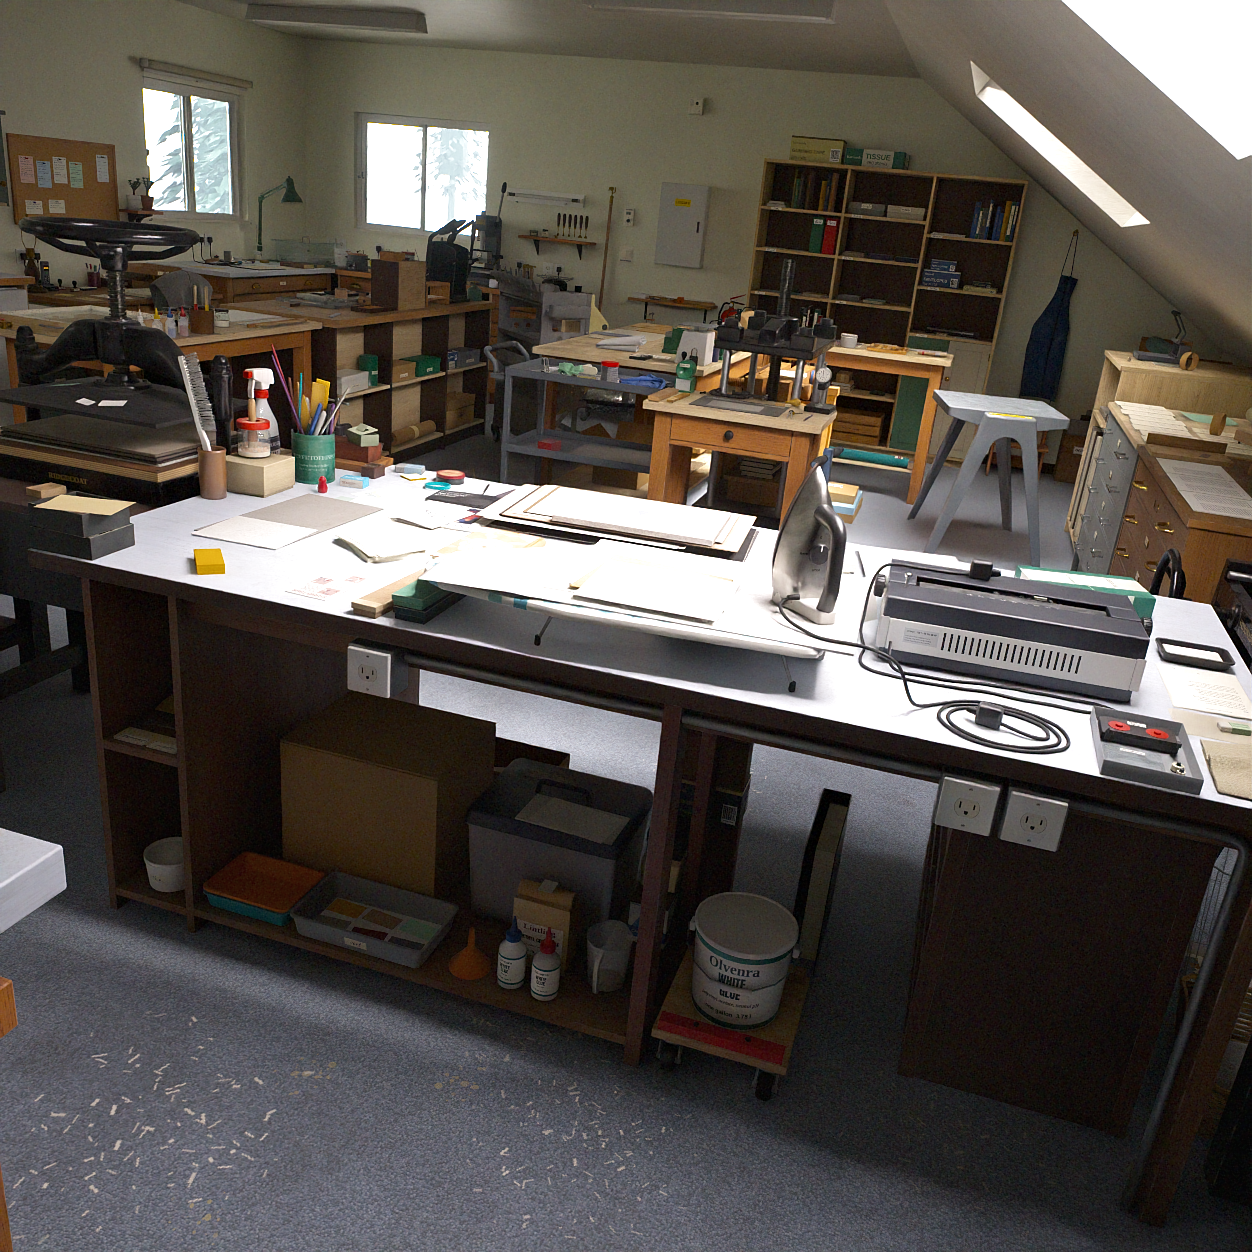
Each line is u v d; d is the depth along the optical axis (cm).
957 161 771.6
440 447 704.0
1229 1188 196.4
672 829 200.0
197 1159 185.2
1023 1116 211.9
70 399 267.4
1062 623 191.2
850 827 308.0
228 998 221.8
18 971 223.4
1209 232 354.5
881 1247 181.6
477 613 205.5
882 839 303.5
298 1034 214.3
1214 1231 190.9
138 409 263.2
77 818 276.6
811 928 245.8
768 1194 189.4
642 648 196.8
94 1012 214.7
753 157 810.8
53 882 124.4
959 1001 209.9
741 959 205.0
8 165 646.9
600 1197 185.6
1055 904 197.8
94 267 713.9
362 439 295.5
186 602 215.2
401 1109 199.3
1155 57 235.9
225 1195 179.3
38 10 646.1
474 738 249.9
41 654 344.0
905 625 197.4
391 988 229.0
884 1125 206.5
